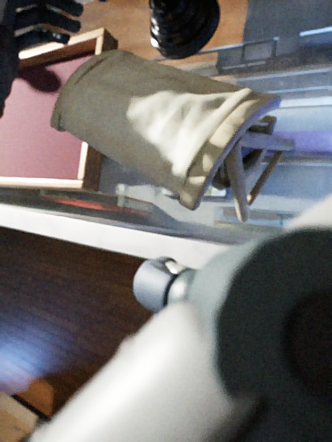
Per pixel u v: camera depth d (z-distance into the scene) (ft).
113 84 0.772
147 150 0.671
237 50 1.772
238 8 4.571
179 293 0.201
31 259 6.216
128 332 4.849
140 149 0.681
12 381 6.060
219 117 0.611
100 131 0.748
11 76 0.923
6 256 6.636
